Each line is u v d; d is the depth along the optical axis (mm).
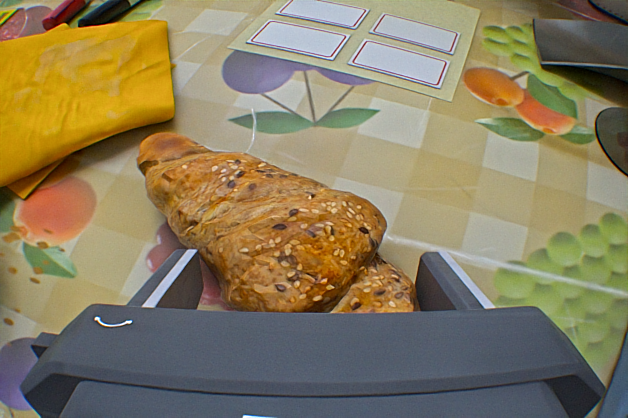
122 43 204
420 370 64
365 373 63
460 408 56
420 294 140
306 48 221
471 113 207
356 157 193
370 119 202
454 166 192
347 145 195
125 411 54
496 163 194
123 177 185
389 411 57
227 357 67
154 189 151
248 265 128
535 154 198
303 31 227
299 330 75
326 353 69
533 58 230
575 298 167
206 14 236
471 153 196
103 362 63
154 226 176
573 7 266
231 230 132
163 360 65
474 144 198
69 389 62
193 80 210
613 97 221
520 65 226
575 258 175
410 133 199
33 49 191
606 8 260
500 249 176
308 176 188
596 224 182
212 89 208
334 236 129
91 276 165
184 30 229
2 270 164
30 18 242
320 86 210
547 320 76
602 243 178
